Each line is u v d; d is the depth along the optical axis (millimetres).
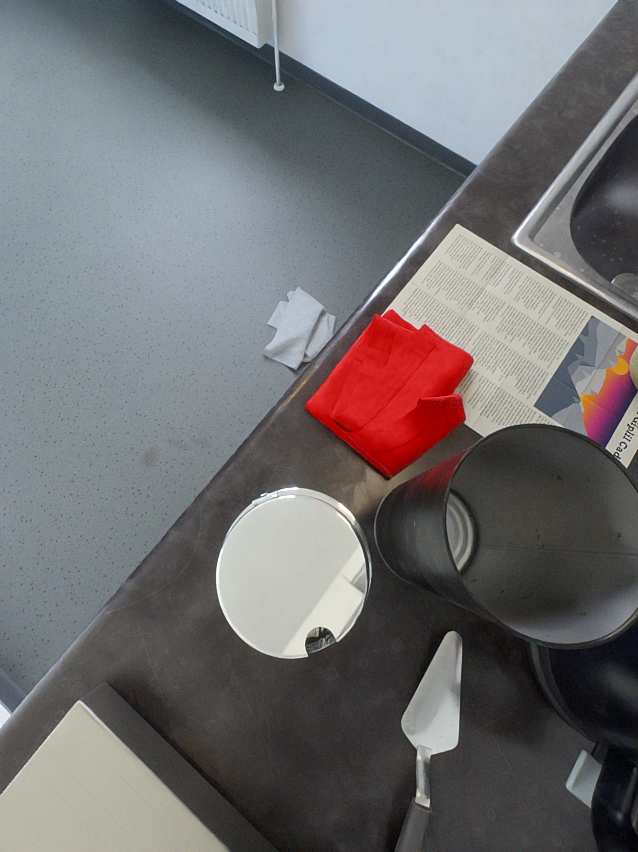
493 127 1377
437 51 1305
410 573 280
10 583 1137
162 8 1819
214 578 357
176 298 1403
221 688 334
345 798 315
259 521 292
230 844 275
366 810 313
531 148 506
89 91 1668
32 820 272
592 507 218
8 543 1166
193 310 1392
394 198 1545
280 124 1639
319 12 1445
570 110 526
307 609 276
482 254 459
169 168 1563
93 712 292
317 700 333
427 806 298
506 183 490
